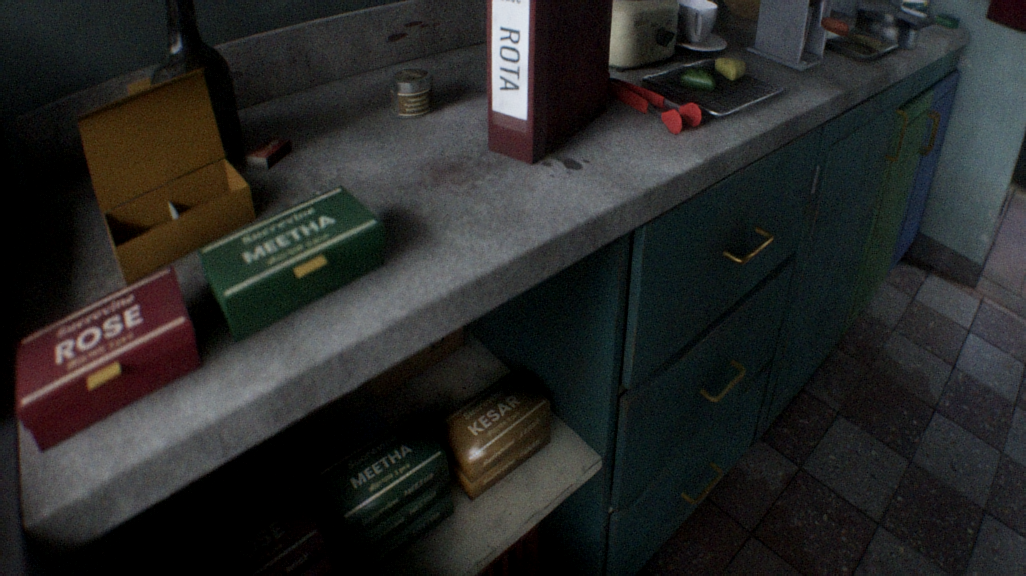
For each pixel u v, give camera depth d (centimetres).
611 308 78.0
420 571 70.9
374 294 49.8
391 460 70.9
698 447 113.7
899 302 215.8
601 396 85.3
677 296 84.9
